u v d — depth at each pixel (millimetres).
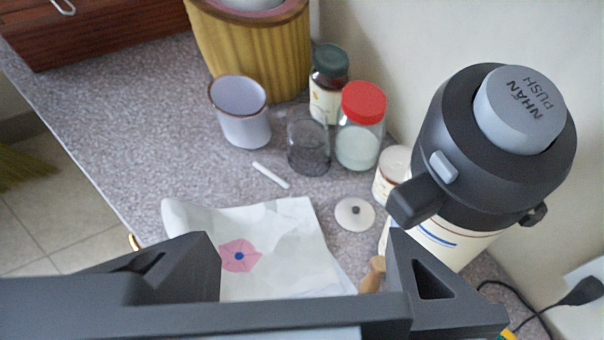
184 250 94
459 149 291
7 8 496
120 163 543
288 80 590
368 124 529
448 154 299
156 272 82
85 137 539
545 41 378
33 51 517
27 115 1241
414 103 588
